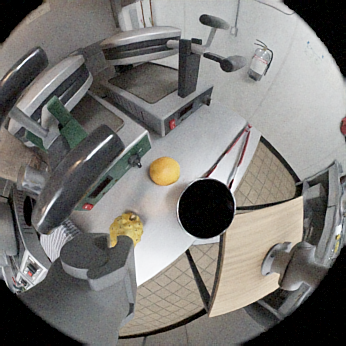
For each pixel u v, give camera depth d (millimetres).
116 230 180
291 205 187
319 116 305
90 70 373
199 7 388
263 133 1187
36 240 176
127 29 302
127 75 353
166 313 511
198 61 194
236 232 193
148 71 352
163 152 313
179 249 216
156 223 245
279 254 118
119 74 357
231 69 114
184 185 276
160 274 801
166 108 260
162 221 246
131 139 231
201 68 1201
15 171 184
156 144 324
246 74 826
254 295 88
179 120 307
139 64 379
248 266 148
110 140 61
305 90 333
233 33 490
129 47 161
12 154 173
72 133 119
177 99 272
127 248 89
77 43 213
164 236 231
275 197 982
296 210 175
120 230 181
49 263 151
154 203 263
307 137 579
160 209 257
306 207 616
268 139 1167
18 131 83
